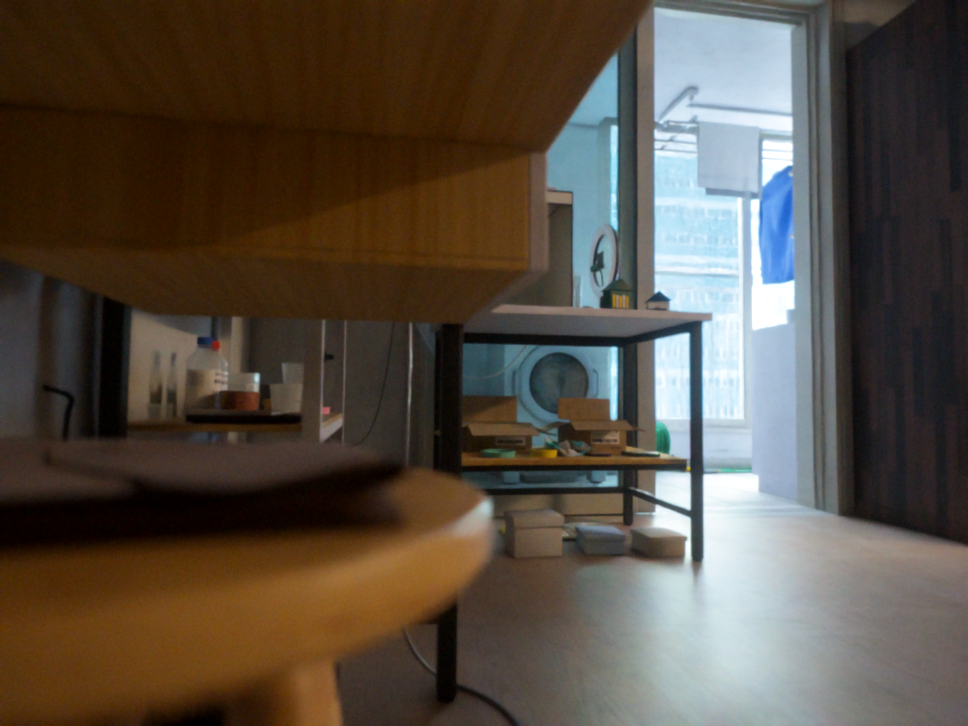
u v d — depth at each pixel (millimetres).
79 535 162
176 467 255
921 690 1009
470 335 2227
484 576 1620
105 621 116
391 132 542
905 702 968
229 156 525
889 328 2385
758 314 4433
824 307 2636
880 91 2451
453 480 293
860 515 2509
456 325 980
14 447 290
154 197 513
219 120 522
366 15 375
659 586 1552
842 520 2435
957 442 2097
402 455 2249
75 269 580
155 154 515
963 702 970
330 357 1985
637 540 1922
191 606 124
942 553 1923
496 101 483
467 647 1161
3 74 450
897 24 2376
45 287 832
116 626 116
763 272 4110
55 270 586
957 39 2127
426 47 409
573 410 2213
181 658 122
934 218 2201
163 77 452
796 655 1142
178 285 660
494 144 565
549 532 1833
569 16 374
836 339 2575
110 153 509
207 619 125
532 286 2313
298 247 531
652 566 1736
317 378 1017
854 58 2590
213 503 175
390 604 158
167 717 657
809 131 2742
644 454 1872
